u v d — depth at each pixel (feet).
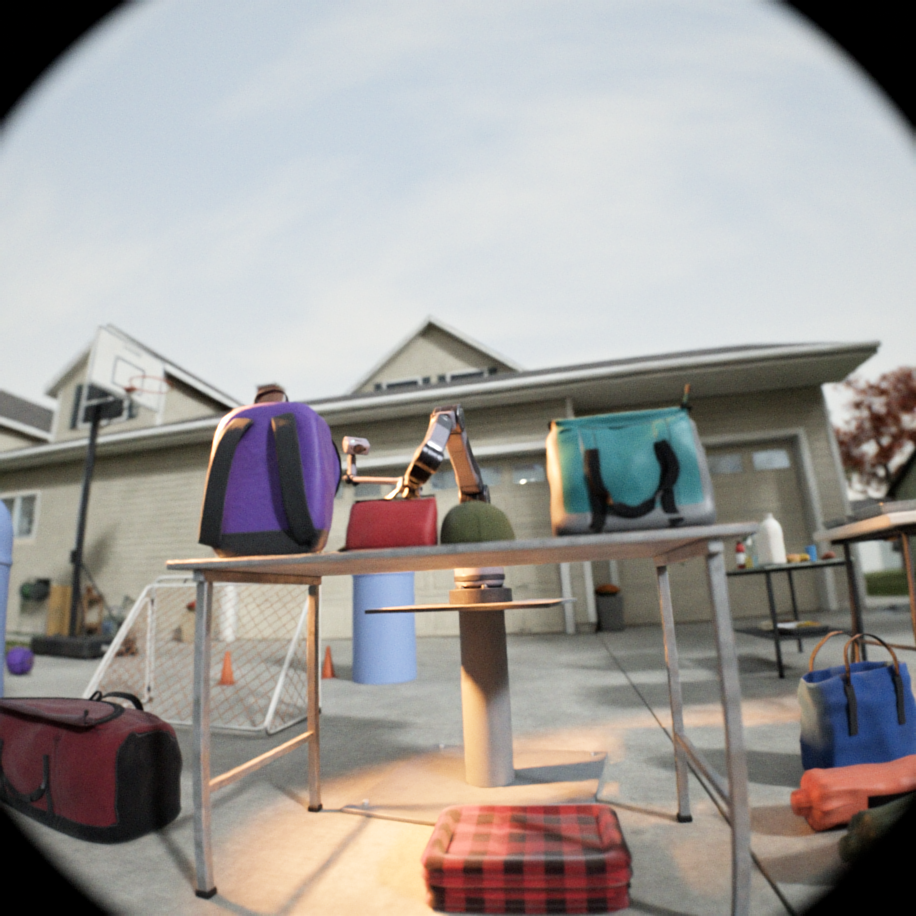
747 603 21.146
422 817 3.903
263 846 3.446
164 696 9.358
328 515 3.562
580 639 17.975
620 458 2.968
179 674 12.369
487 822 3.250
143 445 26.042
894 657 3.771
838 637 12.136
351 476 6.069
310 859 3.272
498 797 4.259
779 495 21.916
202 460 25.806
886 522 5.185
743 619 20.673
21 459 27.267
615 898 2.490
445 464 23.628
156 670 13.010
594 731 6.295
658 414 3.054
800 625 9.096
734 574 11.353
